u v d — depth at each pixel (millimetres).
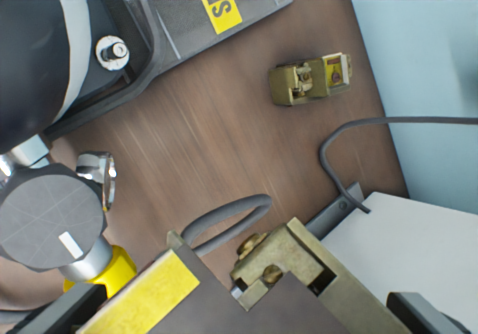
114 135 344
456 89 437
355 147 511
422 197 574
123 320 84
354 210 499
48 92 165
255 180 433
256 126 423
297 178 465
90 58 296
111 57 290
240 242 433
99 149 339
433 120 381
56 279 335
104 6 297
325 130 479
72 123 292
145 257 376
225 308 85
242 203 297
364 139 518
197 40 348
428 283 360
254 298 88
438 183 535
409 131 522
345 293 89
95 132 336
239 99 407
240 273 94
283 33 426
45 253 169
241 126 413
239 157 417
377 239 437
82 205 175
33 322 81
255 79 415
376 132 529
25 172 165
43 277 329
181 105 374
